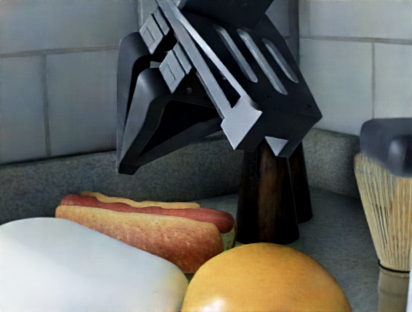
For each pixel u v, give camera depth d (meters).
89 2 0.695
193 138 0.390
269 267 0.337
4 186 0.668
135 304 0.356
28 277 0.398
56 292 0.373
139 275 0.373
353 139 0.754
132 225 0.556
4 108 0.669
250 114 0.310
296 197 0.675
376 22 0.712
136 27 0.723
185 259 0.540
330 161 0.784
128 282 0.364
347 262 0.569
